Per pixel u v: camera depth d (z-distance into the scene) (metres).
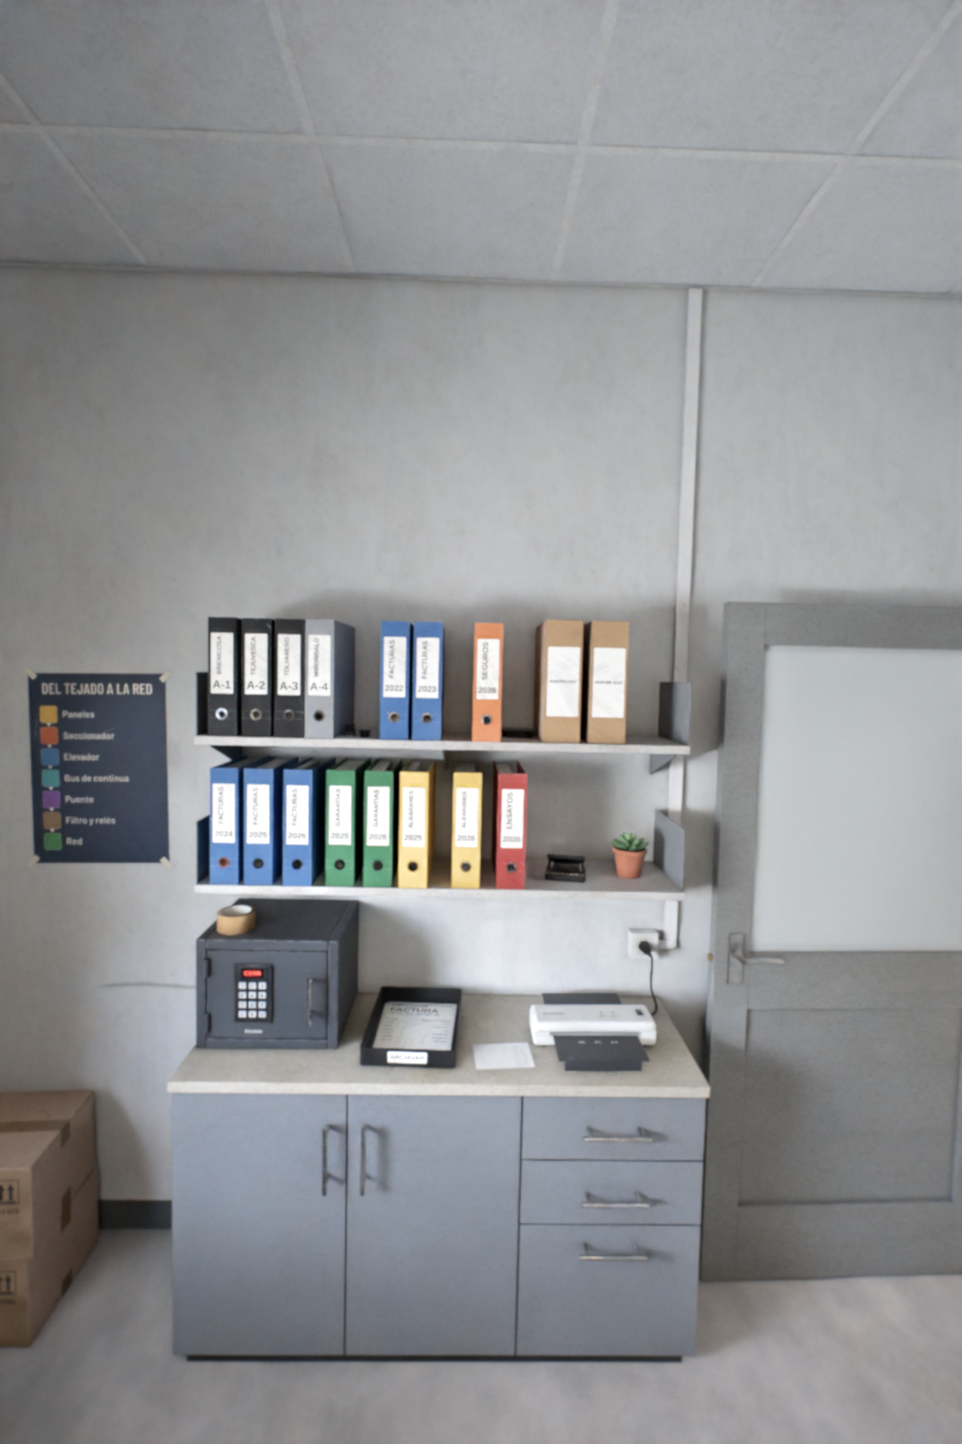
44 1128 1.829
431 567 1.980
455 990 1.982
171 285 1.920
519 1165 1.622
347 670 1.871
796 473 1.984
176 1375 1.653
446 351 1.945
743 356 1.961
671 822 1.854
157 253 1.841
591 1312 1.647
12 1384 1.624
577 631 1.713
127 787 2.000
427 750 2.011
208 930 1.764
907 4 1.120
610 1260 1.594
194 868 2.019
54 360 1.926
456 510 1.972
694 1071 1.672
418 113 1.361
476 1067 1.664
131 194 1.614
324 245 1.789
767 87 1.283
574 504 1.977
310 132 1.411
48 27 1.194
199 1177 1.608
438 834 2.027
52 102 1.353
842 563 2.002
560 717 1.725
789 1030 1.920
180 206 1.651
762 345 1.960
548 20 1.163
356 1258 1.628
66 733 1.987
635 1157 1.626
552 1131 1.618
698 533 1.989
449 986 2.055
